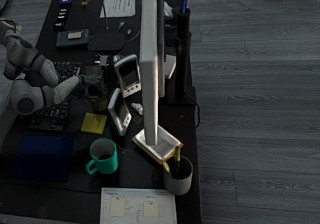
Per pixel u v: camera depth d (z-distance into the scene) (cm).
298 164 153.5
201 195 157.3
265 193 149.3
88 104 122.3
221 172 162.1
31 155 113.5
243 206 148.4
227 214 148.1
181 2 147.5
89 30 147.9
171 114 109.7
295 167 153.0
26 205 101.6
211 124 181.6
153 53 69.3
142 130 103.0
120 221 90.6
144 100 77.6
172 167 94.0
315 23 208.6
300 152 157.1
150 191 94.0
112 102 100.9
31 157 112.9
